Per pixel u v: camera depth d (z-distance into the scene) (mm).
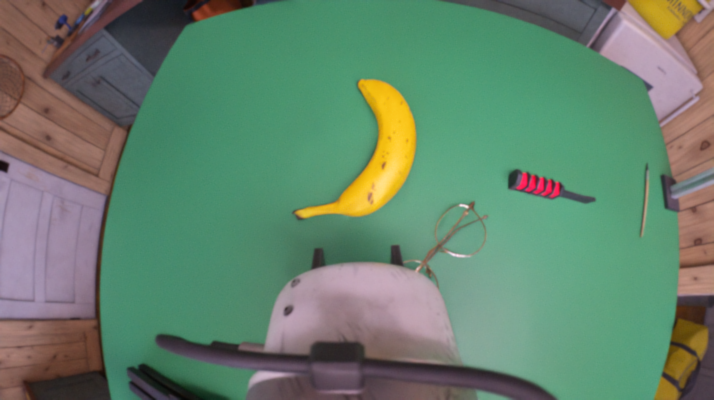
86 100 884
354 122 290
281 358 50
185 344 51
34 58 393
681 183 181
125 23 532
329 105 298
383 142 249
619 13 277
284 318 90
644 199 227
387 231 261
